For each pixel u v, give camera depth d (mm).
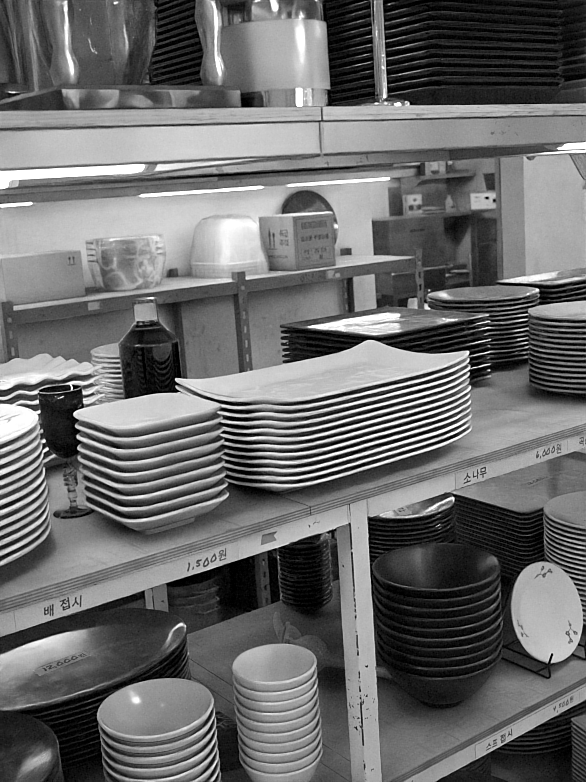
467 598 1421
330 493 1239
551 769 2091
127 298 3203
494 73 1065
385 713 1510
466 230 9826
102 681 1442
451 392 1346
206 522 1163
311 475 1212
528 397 1685
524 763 2119
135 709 1254
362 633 1281
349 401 1299
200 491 1145
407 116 958
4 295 3110
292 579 1848
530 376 1691
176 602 3606
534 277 2229
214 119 833
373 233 8627
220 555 1135
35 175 847
